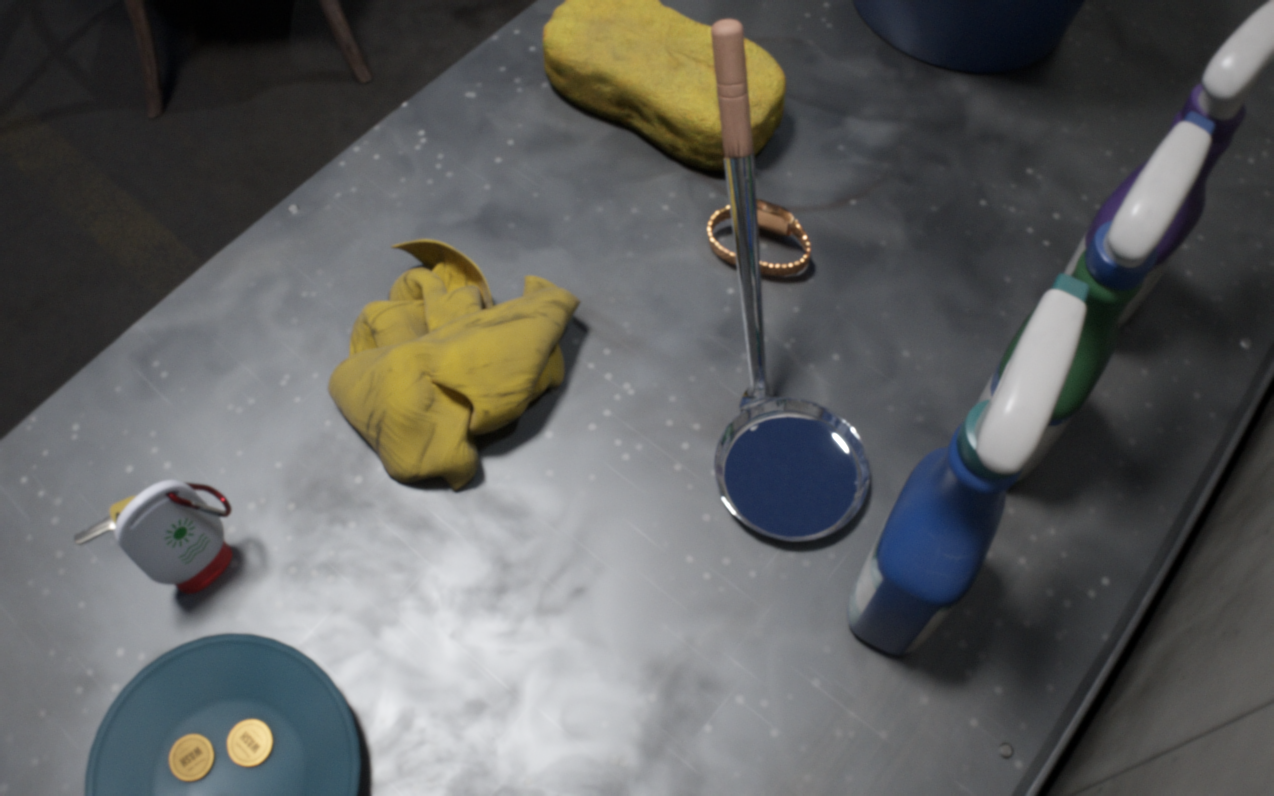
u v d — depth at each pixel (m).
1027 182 0.805
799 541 0.651
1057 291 0.449
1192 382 0.716
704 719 0.605
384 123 0.834
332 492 0.675
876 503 0.672
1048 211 0.791
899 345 0.730
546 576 0.648
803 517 0.666
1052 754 0.558
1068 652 0.622
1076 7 0.820
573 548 0.657
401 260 0.766
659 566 0.651
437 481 0.679
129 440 0.693
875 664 0.620
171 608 0.636
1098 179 0.808
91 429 0.698
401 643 0.627
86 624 0.629
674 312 0.744
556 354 0.714
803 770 0.590
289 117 1.896
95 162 1.849
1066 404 0.583
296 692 0.599
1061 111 0.844
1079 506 0.670
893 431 0.697
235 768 0.585
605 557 0.654
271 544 0.657
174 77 1.955
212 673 0.604
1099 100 0.851
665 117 0.775
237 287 0.755
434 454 0.655
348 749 0.577
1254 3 0.921
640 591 0.643
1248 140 0.832
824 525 0.663
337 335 0.735
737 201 0.591
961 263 0.766
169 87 1.941
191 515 0.595
